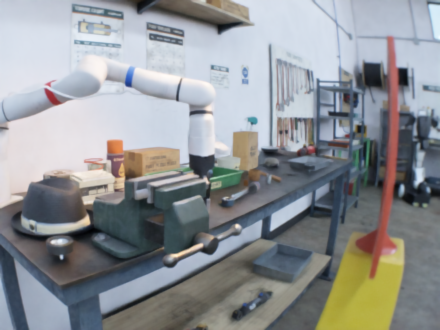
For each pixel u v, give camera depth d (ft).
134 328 4.917
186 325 4.967
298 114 9.874
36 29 4.121
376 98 16.277
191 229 2.054
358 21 16.004
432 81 13.028
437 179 12.969
